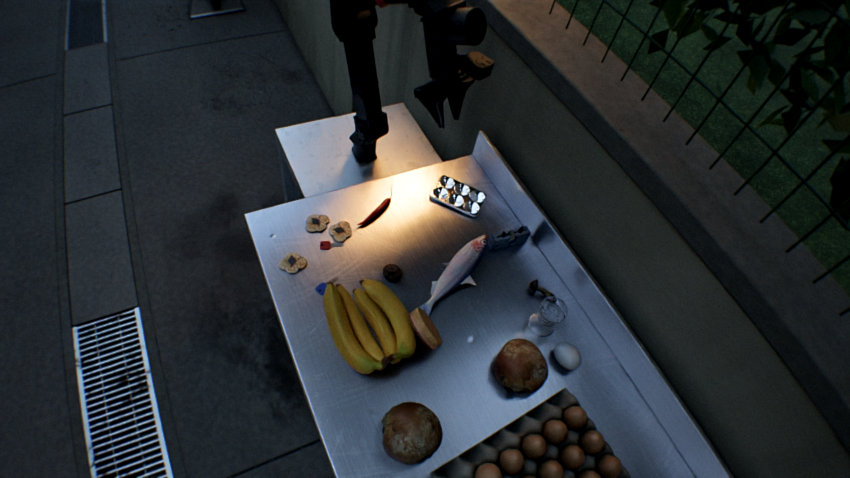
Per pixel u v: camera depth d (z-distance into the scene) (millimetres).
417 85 1483
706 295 741
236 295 1802
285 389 1622
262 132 2336
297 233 987
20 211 1862
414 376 843
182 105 2372
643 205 812
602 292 914
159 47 2634
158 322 1689
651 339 882
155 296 1746
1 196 1889
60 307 1655
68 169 2031
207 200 2044
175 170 2116
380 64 1708
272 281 913
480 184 1149
